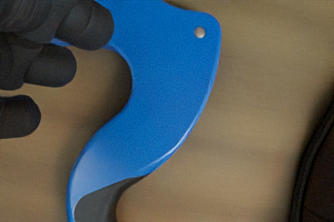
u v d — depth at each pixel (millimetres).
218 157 160
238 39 157
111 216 141
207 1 155
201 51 135
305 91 160
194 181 160
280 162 162
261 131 160
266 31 158
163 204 160
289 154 162
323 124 154
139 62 134
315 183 146
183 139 137
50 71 76
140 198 159
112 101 156
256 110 159
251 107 159
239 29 157
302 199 154
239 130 160
